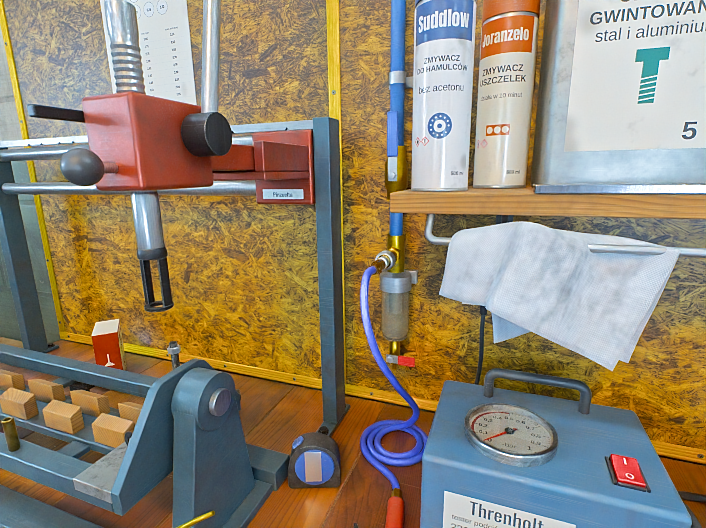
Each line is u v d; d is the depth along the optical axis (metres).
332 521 0.496
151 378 0.614
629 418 0.469
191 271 0.852
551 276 0.349
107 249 0.930
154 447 0.425
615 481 0.371
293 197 0.602
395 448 0.624
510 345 0.644
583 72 0.410
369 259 0.699
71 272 0.994
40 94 0.899
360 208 0.685
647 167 0.412
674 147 0.401
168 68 0.760
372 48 0.621
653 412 0.590
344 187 0.687
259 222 0.764
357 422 0.691
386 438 0.648
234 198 0.773
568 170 0.433
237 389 0.759
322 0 0.632
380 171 0.658
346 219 0.698
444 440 0.436
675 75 0.388
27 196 1.024
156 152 0.348
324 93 0.664
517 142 0.478
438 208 0.422
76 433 0.519
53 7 0.831
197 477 0.428
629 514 0.351
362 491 0.541
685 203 0.345
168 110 0.357
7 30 0.890
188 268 0.854
